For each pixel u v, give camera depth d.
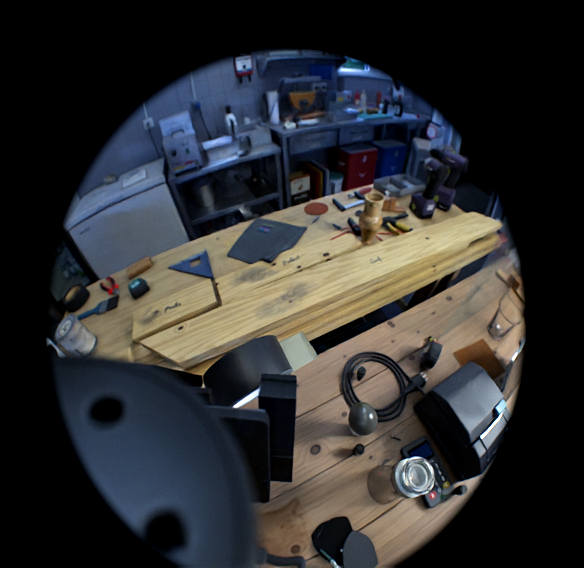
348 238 0.841
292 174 2.189
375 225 0.763
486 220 0.781
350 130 1.855
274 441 0.146
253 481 0.131
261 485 0.132
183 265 0.872
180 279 0.833
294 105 1.881
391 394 0.541
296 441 0.500
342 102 2.046
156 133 1.785
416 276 0.693
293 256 0.805
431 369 0.566
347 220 0.943
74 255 1.596
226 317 0.590
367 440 0.486
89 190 1.787
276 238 0.926
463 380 0.416
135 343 0.671
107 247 1.674
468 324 0.634
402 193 1.058
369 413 0.408
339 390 0.561
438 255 0.698
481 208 2.517
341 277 0.640
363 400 0.540
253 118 2.054
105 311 0.768
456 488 0.379
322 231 0.932
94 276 1.837
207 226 2.205
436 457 0.428
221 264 0.861
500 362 0.547
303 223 0.982
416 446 0.448
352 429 0.425
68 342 0.576
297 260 0.790
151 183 1.531
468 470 0.364
